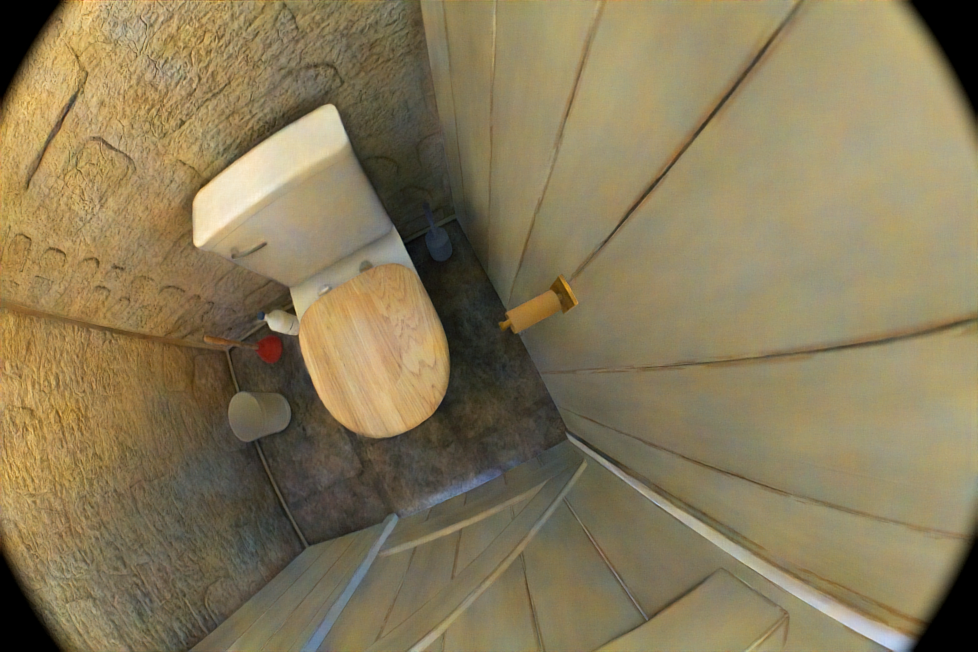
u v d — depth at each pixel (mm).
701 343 254
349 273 862
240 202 465
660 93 159
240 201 465
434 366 775
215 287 835
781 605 136
